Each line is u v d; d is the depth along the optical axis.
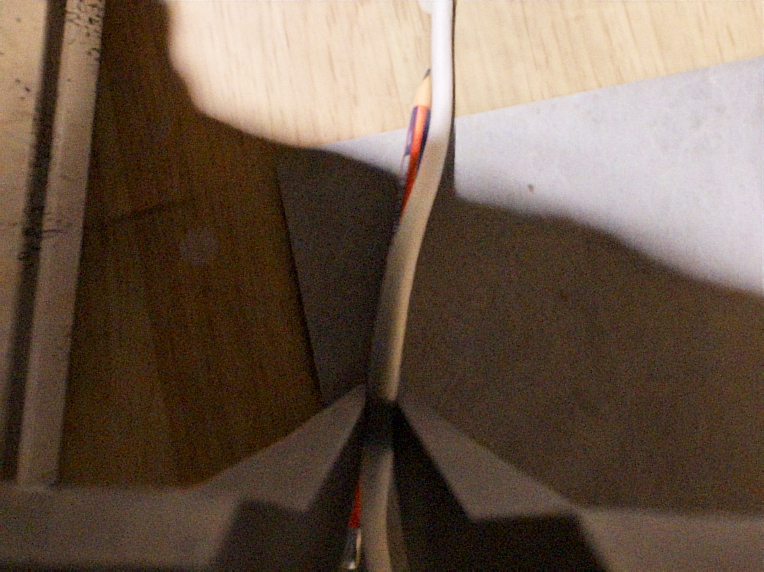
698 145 0.147
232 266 0.145
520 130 0.147
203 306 0.144
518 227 0.144
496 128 0.147
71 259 0.139
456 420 0.140
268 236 0.146
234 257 0.146
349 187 0.145
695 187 0.146
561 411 0.140
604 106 0.148
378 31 0.152
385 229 0.144
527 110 0.147
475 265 0.143
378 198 0.145
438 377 0.141
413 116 0.141
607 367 0.141
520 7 0.153
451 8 0.147
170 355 0.143
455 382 0.140
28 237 0.129
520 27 0.153
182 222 0.146
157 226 0.146
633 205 0.145
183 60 0.150
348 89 0.150
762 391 0.141
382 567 0.117
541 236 0.144
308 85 0.150
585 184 0.146
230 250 0.146
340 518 0.070
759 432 0.141
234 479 0.052
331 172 0.145
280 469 0.056
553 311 0.143
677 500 0.139
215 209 0.147
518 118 0.147
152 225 0.146
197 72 0.150
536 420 0.140
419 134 0.138
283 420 0.142
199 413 0.142
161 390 0.142
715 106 0.148
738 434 0.140
